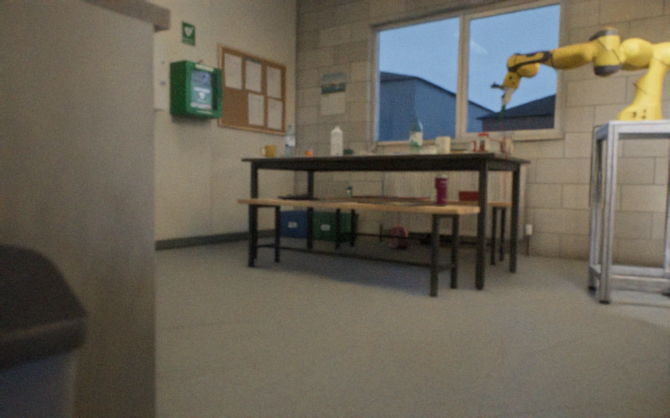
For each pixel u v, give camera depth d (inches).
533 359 62.02
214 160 174.18
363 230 193.33
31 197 31.34
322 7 199.73
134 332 38.00
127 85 36.43
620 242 143.46
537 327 76.30
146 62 37.63
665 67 91.32
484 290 102.96
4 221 30.13
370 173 190.37
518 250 160.01
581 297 97.98
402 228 168.78
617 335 72.90
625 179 142.01
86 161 34.17
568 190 150.72
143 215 38.12
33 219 31.51
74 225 33.71
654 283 89.41
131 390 38.05
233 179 182.26
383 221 183.77
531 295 98.96
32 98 31.07
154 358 39.63
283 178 205.87
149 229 38.62
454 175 167.07
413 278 114.99
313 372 56.51
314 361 60.03
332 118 199.36
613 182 90.64
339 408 47.54
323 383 53.44
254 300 90.86
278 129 200.72
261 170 194.52
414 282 110.23
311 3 202.77
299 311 83.49
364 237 193.21
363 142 191.54
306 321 77.46
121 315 37.01
